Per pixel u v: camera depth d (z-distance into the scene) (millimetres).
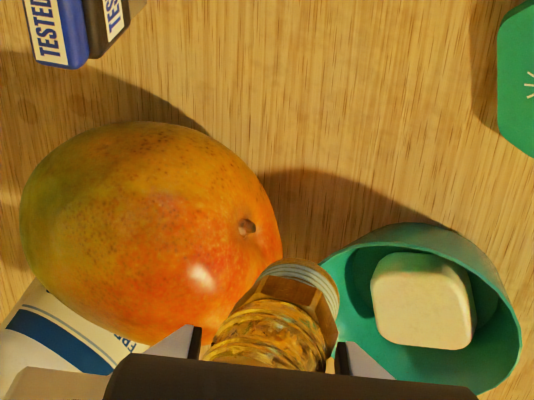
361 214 495
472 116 418
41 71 517
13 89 538
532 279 475
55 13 381
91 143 453
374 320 541
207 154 447
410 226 472
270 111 469
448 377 521
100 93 511
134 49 476
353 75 431
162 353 182
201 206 432
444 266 476
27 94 536
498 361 490
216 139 500
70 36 390
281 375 89
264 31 433
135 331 464
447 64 403
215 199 437
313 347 178
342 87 439
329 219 508
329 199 497
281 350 171
